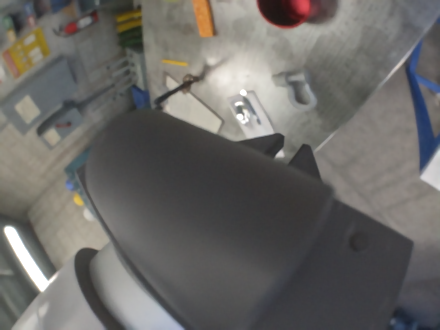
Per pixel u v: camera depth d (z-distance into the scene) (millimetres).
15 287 906
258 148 109
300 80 326
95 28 1445
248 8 302
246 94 479
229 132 655
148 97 2809
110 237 55
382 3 146
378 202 1357
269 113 482
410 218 1153
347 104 320
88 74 1844
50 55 1210
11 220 1708
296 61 332
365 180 1343
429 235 1040
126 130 53
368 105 971
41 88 1269
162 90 720
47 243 1959
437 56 446
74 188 2027
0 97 917
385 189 1231
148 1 423
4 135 1179
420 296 1440
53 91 1434
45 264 1811
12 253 1155
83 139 2504
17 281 983
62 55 1319
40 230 1996
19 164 1577
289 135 486
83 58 1616
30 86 1128
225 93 535
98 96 2157
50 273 1687
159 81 720
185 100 685
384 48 197
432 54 465
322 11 224
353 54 245
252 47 372
